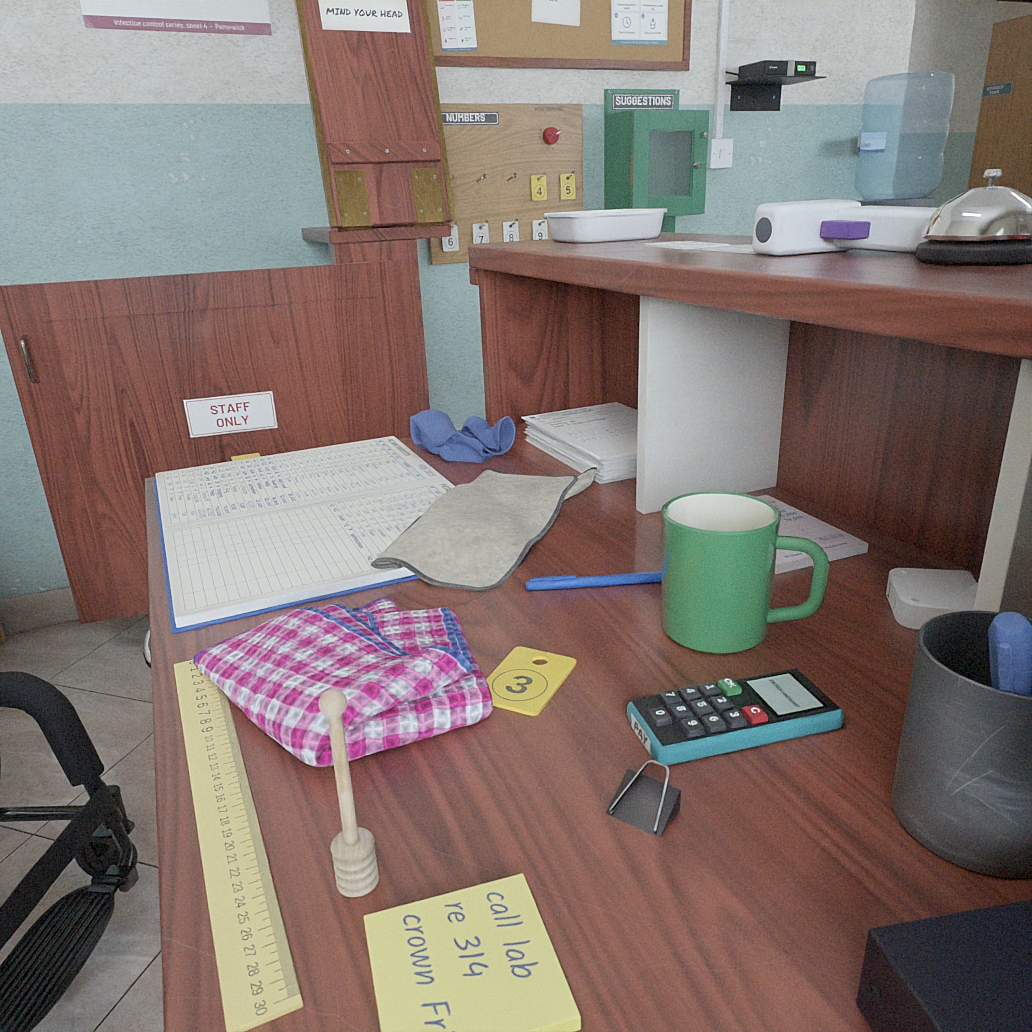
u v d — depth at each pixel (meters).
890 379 0.717
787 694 0.496
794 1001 0.327
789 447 0.853
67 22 1.835
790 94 2.641
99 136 1.928
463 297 2.419
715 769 0.458
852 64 2.698
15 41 1.809
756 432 0.847
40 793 1.587
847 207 0.696
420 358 2.040
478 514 0.776
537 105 2.306
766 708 0.485
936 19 4.490
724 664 0.559
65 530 1.894
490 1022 0.315
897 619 0.600
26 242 1.939
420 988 0.330
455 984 0.331
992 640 0.344
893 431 0.725
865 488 0.767
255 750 0.491
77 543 1.912
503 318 1.104
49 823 1.508
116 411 1.842
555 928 0.364
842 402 0.774
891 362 0.713
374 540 0.759
